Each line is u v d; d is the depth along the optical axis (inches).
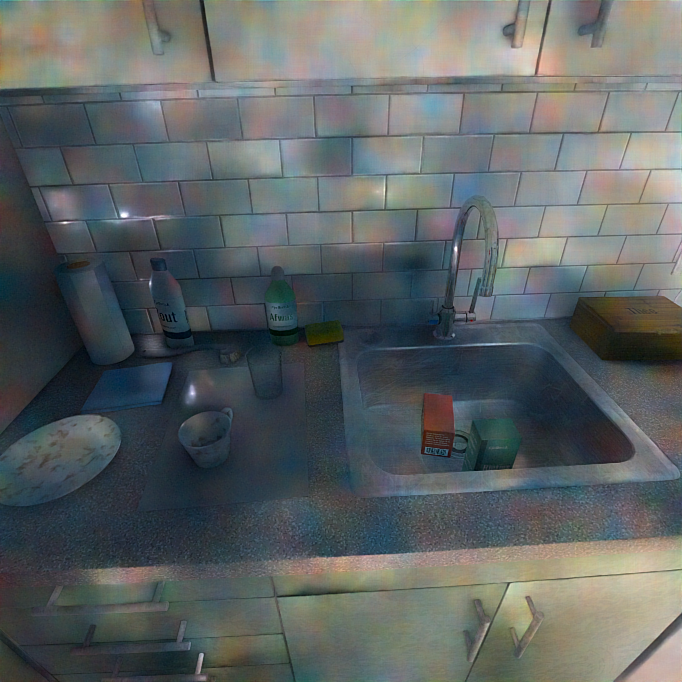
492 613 28.44
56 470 25.37
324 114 30.67
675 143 32.88
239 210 34.31
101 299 33.10
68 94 28.56
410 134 31.70
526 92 30.44
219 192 33.43
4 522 22.42
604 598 28.10
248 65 18.24
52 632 27.10
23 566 20.24
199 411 30.19
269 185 33.32
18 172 31.31
